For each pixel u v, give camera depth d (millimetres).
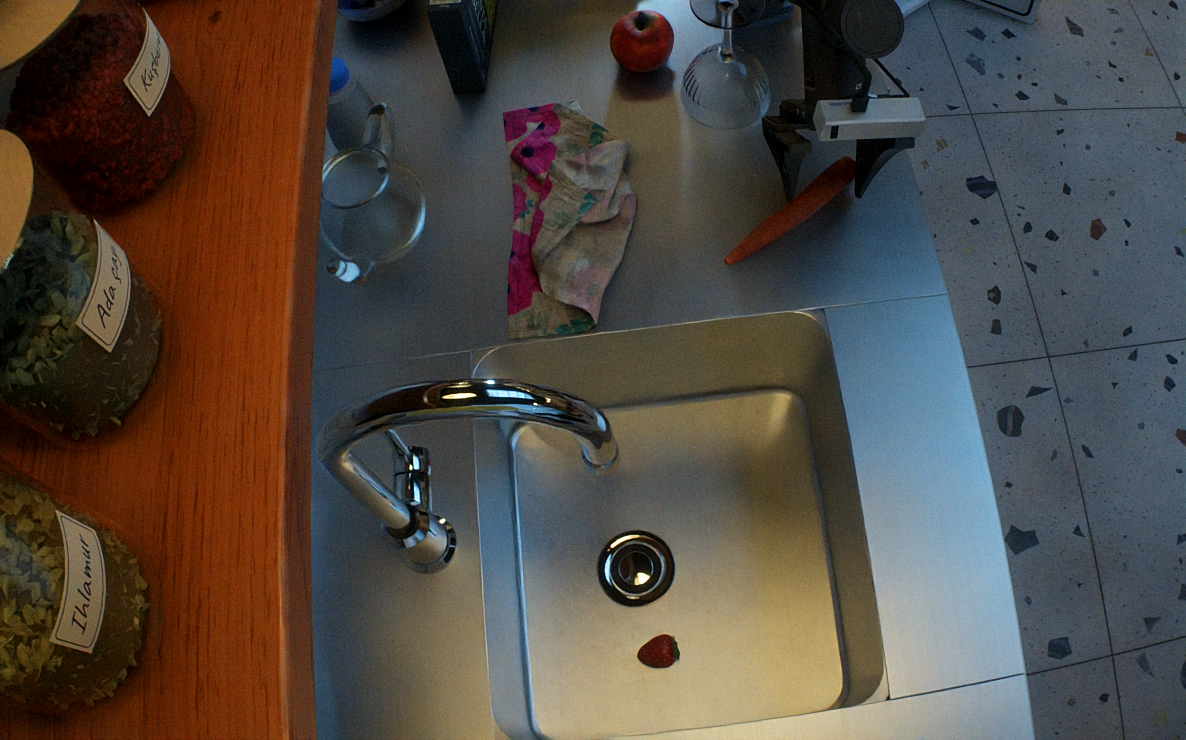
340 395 907
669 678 963
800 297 897
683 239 932
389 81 1047
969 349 1812
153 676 357
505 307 924
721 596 990
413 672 803
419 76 1045
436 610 822
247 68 473
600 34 1042
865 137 758
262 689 352
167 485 388
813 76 813
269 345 408
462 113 1018
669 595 996
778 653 961
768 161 957
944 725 740
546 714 961
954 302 1852
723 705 947
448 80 1038
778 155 903
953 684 752
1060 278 1848
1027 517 1677
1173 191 1899
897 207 924
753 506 1022
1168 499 1652
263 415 395
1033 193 1928
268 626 361
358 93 954
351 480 633
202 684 354
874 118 739
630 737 766
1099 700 1532
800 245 918
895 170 940
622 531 1026
